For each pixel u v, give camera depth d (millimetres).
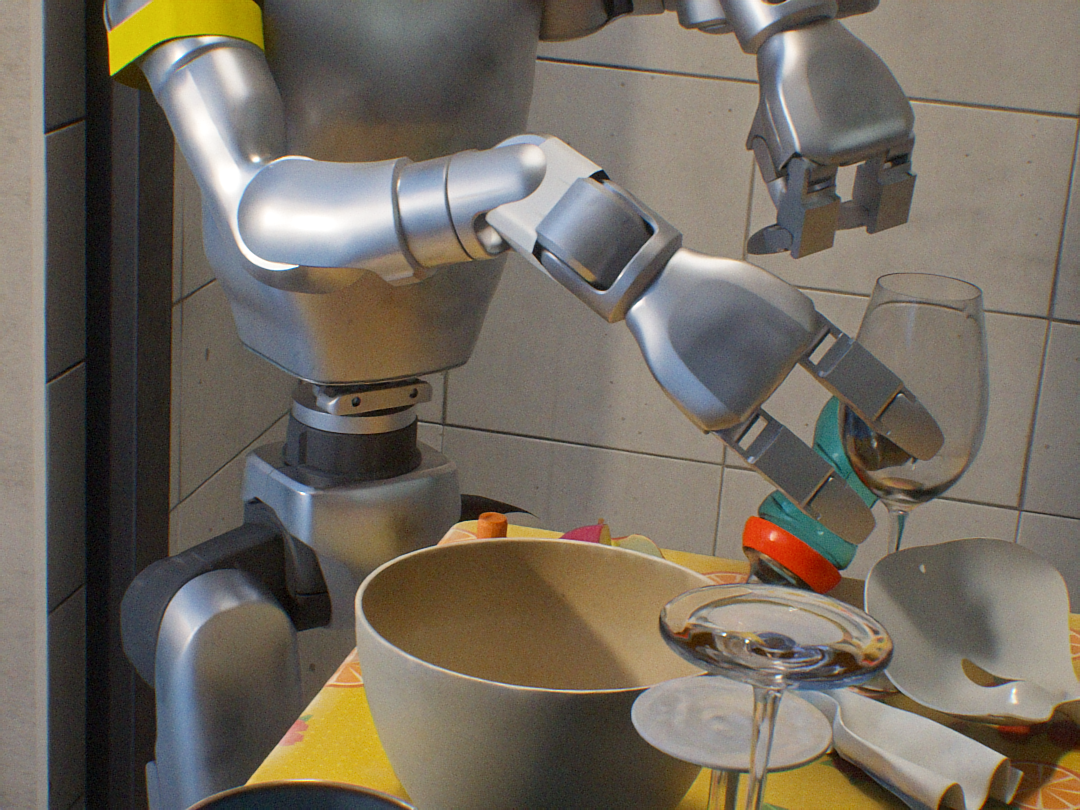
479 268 1354
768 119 1162
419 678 872
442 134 1287
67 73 1602
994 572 1188
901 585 1145
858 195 1204
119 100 1629
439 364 1363
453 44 1277
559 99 2092
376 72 1250
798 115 1145
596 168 1067
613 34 2059
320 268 1132
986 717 1036
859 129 1153
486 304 1373
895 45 1994
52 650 1726
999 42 1970
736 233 2087
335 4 1234
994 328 2051
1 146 1593
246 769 1327
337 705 1093
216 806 854
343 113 1247
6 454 1673
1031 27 1958
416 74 1264
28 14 1555
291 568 1372
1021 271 2028
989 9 1963
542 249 1066
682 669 996
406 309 1326
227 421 2054
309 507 1352
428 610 1004
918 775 1006
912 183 1196
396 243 1094
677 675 998
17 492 1681
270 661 1334
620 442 2185
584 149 2101
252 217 1128
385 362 1334
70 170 1631
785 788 1040
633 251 1059
